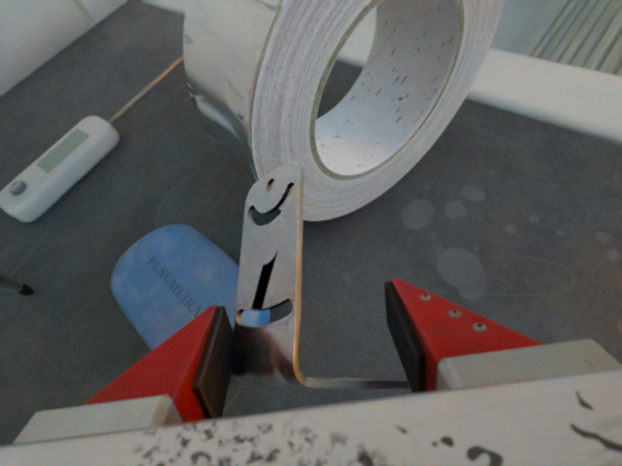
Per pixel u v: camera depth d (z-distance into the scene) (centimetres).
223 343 9.2
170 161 24.5
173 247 17.0
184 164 24.0
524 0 65.1
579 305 14.9
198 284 15.6
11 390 18.4
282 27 9.1
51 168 24.1
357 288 17.2
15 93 33.6
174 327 14.7
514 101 20.9
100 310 19.7
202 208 21.8
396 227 18.4
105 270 21.0
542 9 59.9
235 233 20.3
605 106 19.4
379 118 18.1
